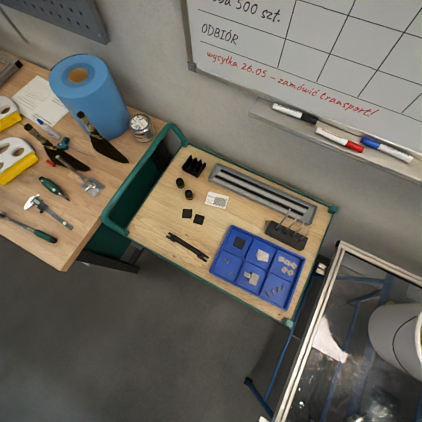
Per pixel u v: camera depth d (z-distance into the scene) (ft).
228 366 4.913
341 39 1.545
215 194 3.212
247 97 2.404
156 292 5.418
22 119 3.525
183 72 2.533
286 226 3.056
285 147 2.783
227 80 2.274
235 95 2.459
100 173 3.203
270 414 3.750
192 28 1.992
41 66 3.996
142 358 4.982
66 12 2.386
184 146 3.465
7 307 5.353
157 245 2.996
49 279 5.546
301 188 3.375
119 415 4.660
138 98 3.401
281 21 1.623
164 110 3.344
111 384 4.835
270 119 2.148
